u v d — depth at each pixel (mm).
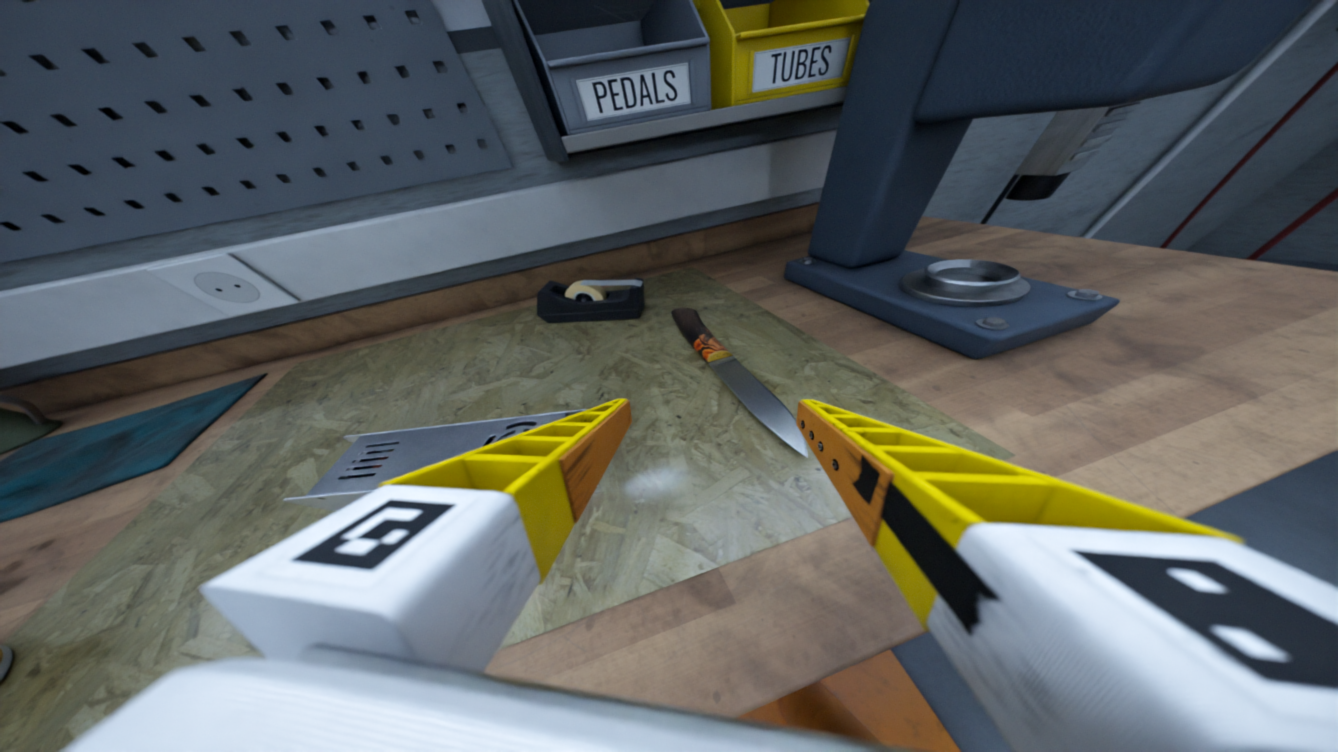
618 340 384
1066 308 262
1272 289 287
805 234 602
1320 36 640
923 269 339
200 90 286
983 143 597
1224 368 228
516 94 358
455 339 455
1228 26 147
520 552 55
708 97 276
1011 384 244
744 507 197
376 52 299
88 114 278
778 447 229
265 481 278
